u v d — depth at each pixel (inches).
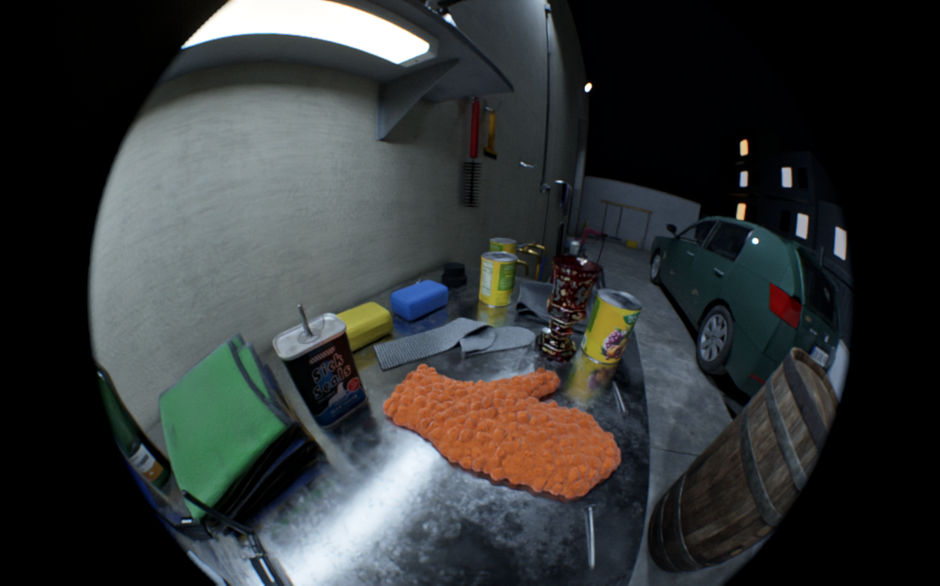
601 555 3.54
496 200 38.21
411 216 21.61
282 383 9.56
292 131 9.18
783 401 6.25
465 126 24.34
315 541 3.51
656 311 96.10
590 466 6.35
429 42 7.29
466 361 12.91
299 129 9.51
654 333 77.61
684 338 73.57
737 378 33.63
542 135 54.30
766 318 25.89
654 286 130.94
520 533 4.89
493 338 14.54
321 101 9.74
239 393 5.54
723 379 48.30
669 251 107.68
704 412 39.13
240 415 4.89
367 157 15.01
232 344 7.27
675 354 64.39
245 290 9.78
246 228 8.97
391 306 16.89
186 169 4.12
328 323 8.29
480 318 17.34
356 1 2.95
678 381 52.12
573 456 6.82
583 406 9.93
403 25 5.52
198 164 4.73
